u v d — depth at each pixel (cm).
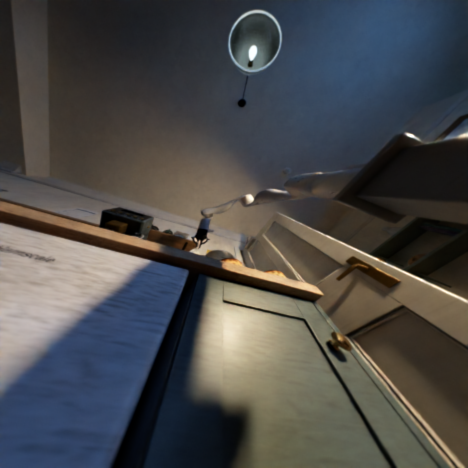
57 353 13.1
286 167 189.9
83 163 191.3
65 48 142.6
